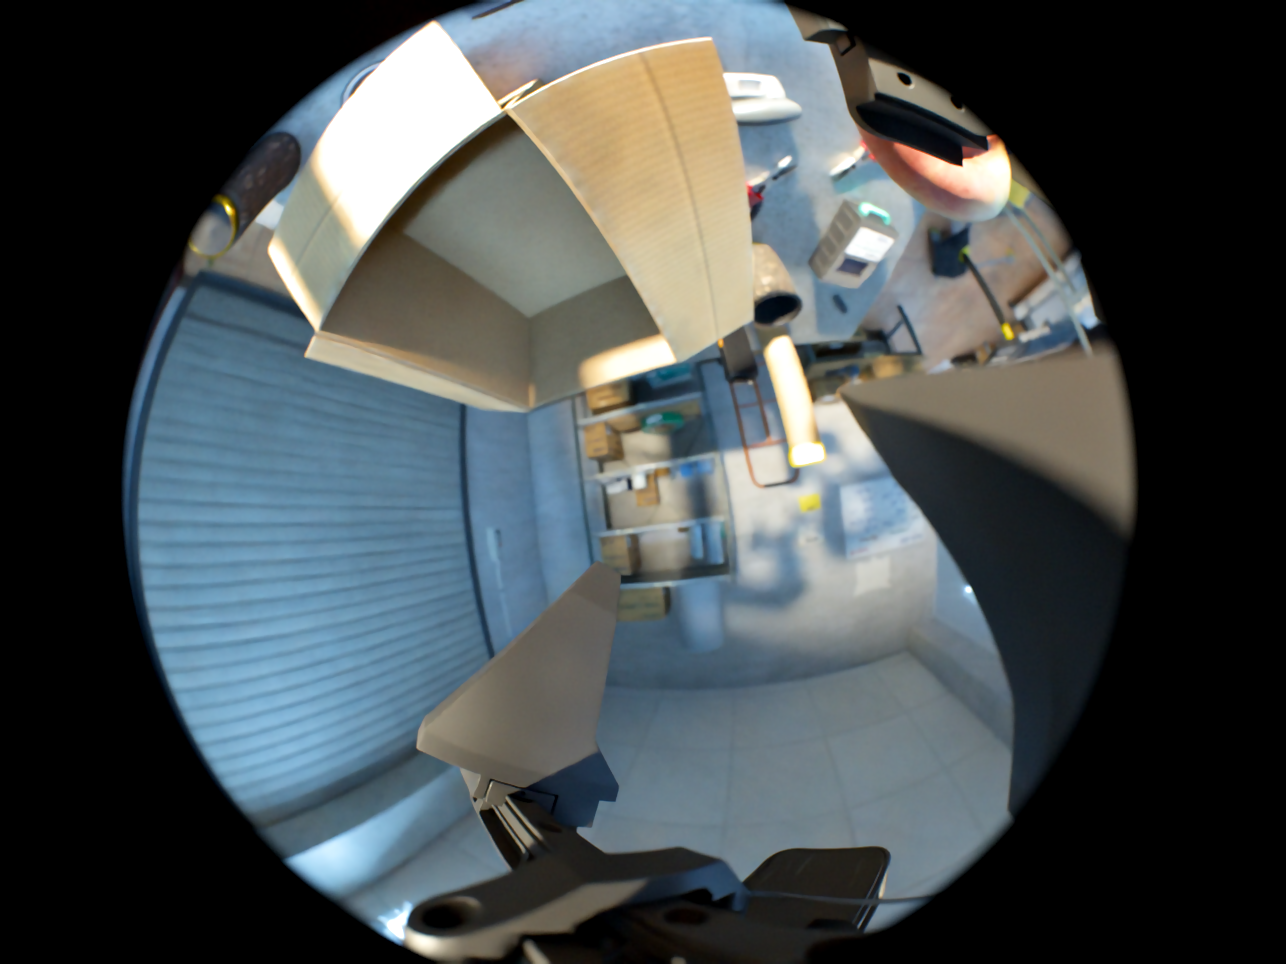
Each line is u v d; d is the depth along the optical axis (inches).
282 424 24.11
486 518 78.11
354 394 39.53
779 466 76.49
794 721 51.91
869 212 6.44
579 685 2.79
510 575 83.20
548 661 2.74
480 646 62.52
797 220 8.96
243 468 16.50
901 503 62.65
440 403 63.92
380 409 46.41
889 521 63.92
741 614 77.65
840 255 9.26
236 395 13.65
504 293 13.11
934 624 51.12
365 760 21.69
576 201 8.19
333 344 5.26
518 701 2.35
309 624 24.53
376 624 38.05
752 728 54.76
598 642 3.16
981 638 36.43
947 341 58.25
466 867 13.59
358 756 20.94
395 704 34.76
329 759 15.02
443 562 58.65
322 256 2.74
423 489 56.56
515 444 96.37
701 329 10.48
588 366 13.99
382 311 6.75
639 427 83.49
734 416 81.12
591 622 3.23
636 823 30.79
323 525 31.96
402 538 49.12
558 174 6.60
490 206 7.31
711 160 3.58
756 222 9.63
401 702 36.26
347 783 14.83
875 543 65.22
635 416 74.30
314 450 31.08
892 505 63.78
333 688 24.05
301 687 18.03
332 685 24.12
